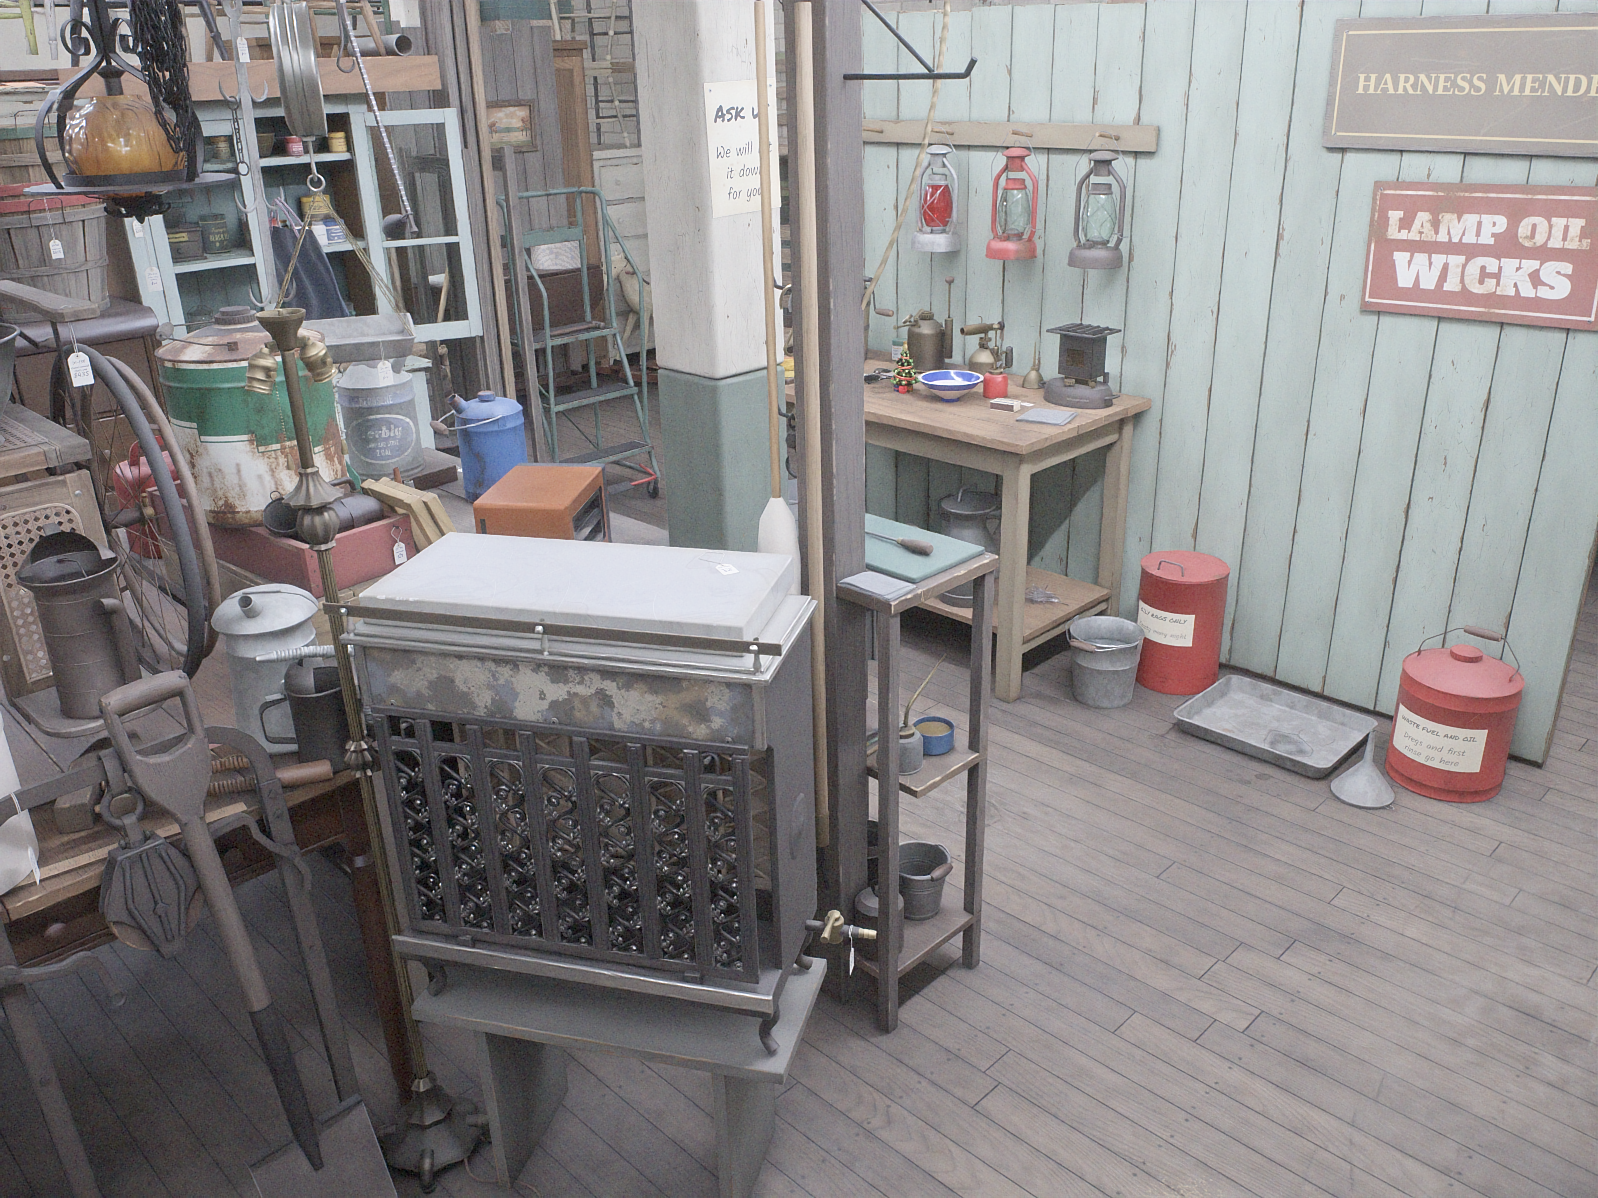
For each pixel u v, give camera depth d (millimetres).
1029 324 4056
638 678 1687
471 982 2080
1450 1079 2338
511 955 1898
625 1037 1954
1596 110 2794
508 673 1738
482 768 1790
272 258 2881
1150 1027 2490
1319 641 3670
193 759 1769
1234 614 3846
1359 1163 2167
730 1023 1978
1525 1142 2196
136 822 1755
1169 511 3895
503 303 4861
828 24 1866
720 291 2278
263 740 2040
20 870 1720
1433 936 2719
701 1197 2141
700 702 1677
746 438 2419
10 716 2192
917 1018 2532
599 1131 2280
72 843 1822
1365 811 3173
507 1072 2116
